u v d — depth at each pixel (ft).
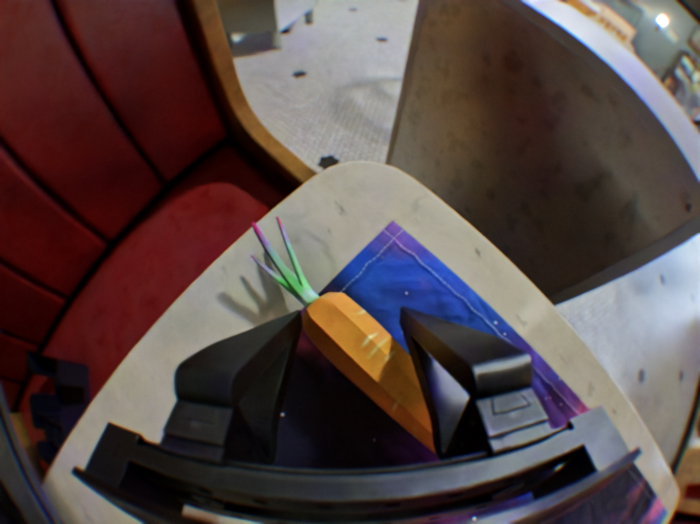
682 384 2.550
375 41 4.983
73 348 1.234
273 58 4.614
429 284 0.546
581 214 0.913
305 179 1.541
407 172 2.071
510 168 1.179
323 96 4.144
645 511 0.268
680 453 1.800
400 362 0.405
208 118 1.511
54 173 0.811
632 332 2.983
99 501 0.298
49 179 0.796
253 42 4.934
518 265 1.451
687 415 2.242
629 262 0.749
